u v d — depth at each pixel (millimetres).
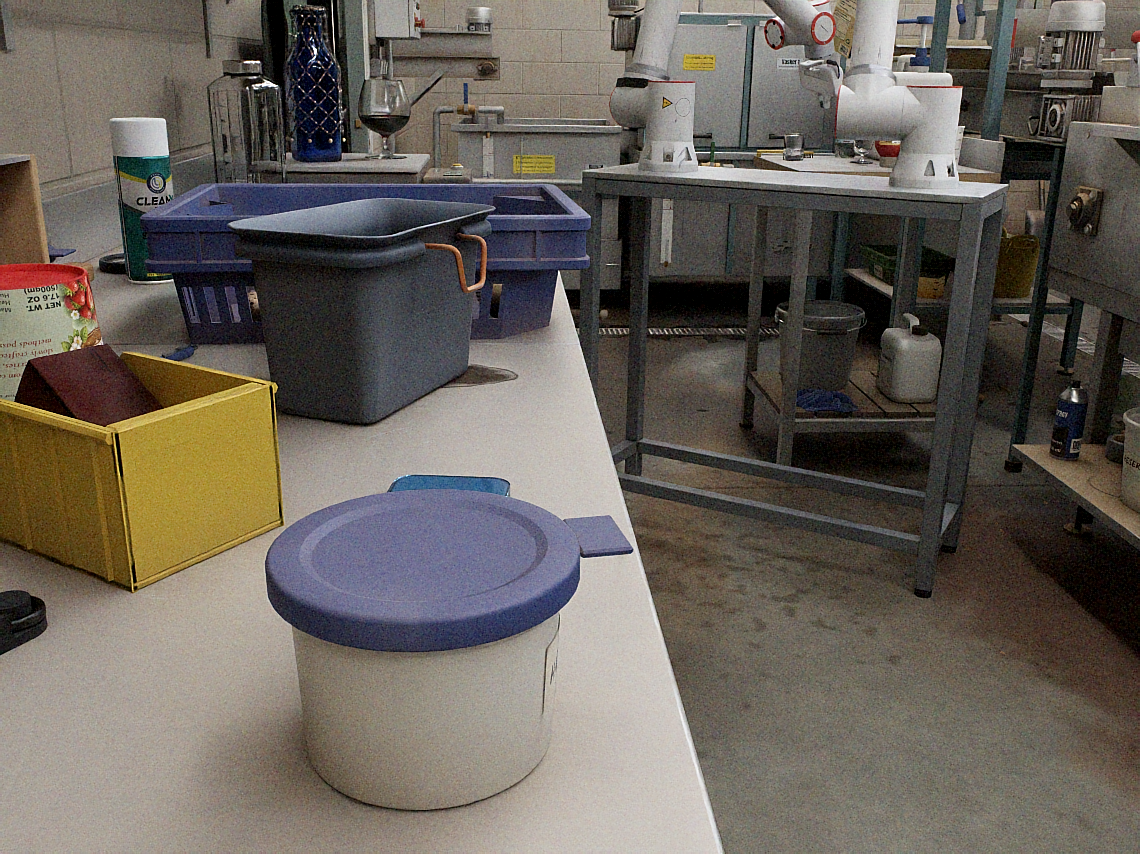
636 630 497
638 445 3096
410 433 761
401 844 357
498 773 378
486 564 381
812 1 2891
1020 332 5104
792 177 2538
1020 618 2400
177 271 945
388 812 373
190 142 1960
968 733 1976
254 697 439
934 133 2305
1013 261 4321
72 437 517
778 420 3210
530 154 5163
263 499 588
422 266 789
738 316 5350
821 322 3282
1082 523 2823
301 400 782
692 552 2705
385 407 782
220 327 992
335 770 378
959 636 2318
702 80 5036
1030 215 7236
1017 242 4530
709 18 4957
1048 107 2942
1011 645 2285
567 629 497
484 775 374
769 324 5189
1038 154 3350
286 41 2309
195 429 539
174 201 1041
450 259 830
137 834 360
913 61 3140
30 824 364
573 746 411
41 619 485
